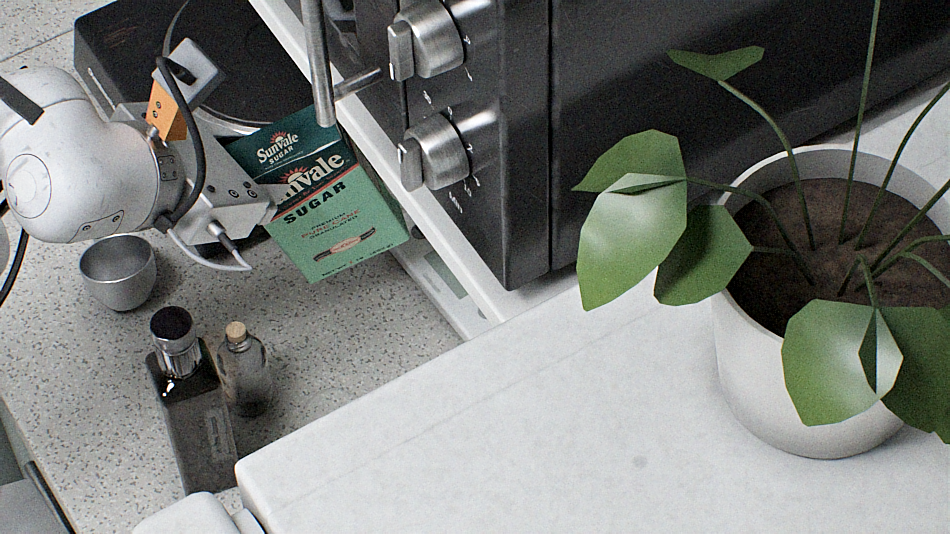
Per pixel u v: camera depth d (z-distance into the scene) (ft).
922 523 3.712
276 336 6.095
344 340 6.081
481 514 3.744
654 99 4.074
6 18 6.787
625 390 3.877
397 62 3.877
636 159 3.475
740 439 3.814
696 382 3.882
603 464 3.793
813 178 3.748
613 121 4.053
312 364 6.040
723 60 3.628
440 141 4.097
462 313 6.039
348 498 3.768
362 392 5.984
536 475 3.784
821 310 3.188
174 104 4.981
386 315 6.125
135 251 6.174
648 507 3.743
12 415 5.984
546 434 3.830
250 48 6.353
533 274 4.293
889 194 3.721
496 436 3.830
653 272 4.018
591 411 3.854
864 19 4.272
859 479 3.763
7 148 4.917
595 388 3.881
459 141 4.104
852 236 3.656
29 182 4.859
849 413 3.163
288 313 6.137
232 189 5.215
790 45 4.194
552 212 4.177
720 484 3.765
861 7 4.234
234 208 5.182
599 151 4.100
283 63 6.309
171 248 6.275
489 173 4.056
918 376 3.176
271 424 5.934
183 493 5.821
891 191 3.727
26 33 6.750
